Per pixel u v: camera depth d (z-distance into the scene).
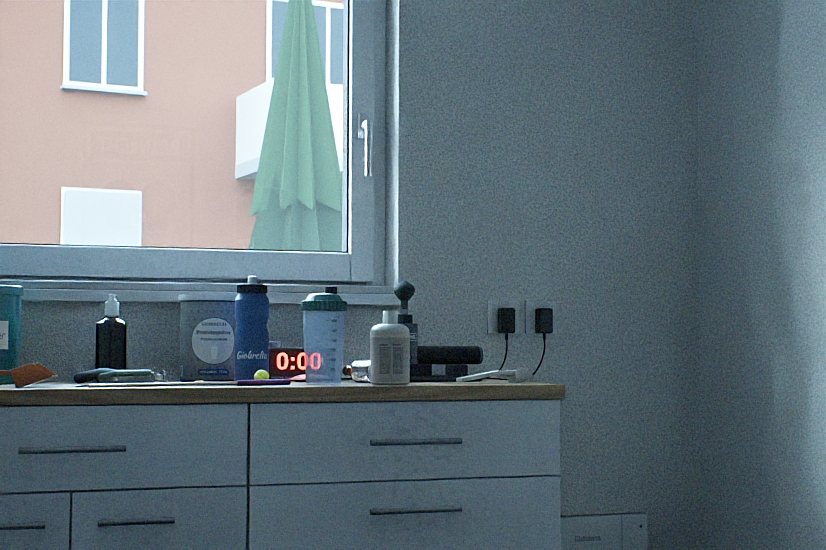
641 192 3.289
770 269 3.028
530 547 2.654
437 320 3.099
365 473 2.550
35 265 2.888
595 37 3.267
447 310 3.108
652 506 3.259
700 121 3.337
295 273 3.076
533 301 3.171
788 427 2.950
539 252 3.192
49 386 2.488
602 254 3.246
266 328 2.684
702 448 3.300
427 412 2.597
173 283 2.879
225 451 2.465
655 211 3.299
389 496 2.564
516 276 3.169
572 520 3.170
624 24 3.295
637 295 3.272
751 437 3.091
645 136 3.300
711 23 3.295
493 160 3.164
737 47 3.178
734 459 3.159
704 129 3.318
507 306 3.149
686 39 3.351
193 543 2.438
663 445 3.277
